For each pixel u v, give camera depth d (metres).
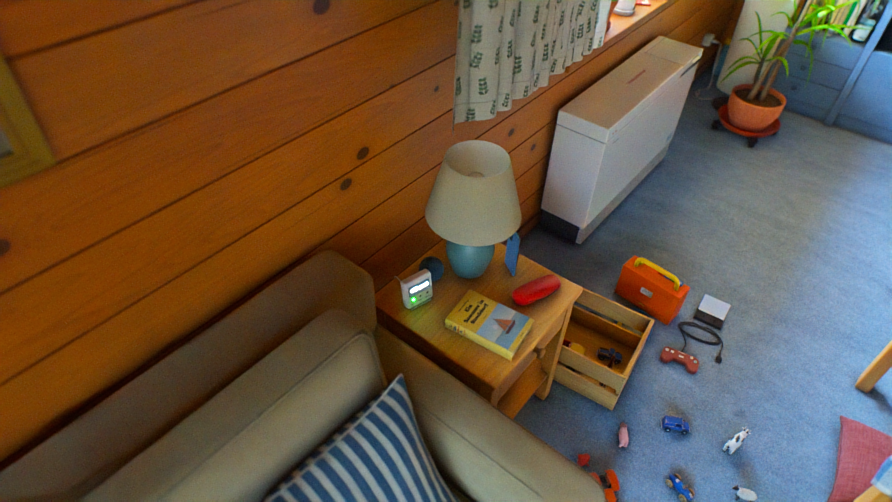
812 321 2.379
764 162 3.212
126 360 1.225
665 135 2.956
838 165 3.208
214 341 1.252
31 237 0.954
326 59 1.281
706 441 1.977
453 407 1.373
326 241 1.579
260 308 1.322
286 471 1.113
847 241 2.746
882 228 2.822
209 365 1.206
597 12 1.767
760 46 2.949
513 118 2.113
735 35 3.352
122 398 1.145
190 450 1.009
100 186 1.007
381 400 1.209
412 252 1.977
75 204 0.987
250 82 1.152
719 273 2.569
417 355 1.488
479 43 1.387
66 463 1.046
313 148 1.375
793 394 2.121
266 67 1.166
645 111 2.485
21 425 1.099
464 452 1.335
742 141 3.364
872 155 3.289
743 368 2.200
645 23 2.730
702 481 1.874
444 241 1.855
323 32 1.239
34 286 0.996
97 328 1.133
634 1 2.216
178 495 0.976
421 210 1.897
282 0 1.124
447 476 1.458
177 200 1.146
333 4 1.226
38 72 0.854
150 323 1.230
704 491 1.850
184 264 1.230
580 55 1.794
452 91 1.724
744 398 2.104
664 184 3.041
